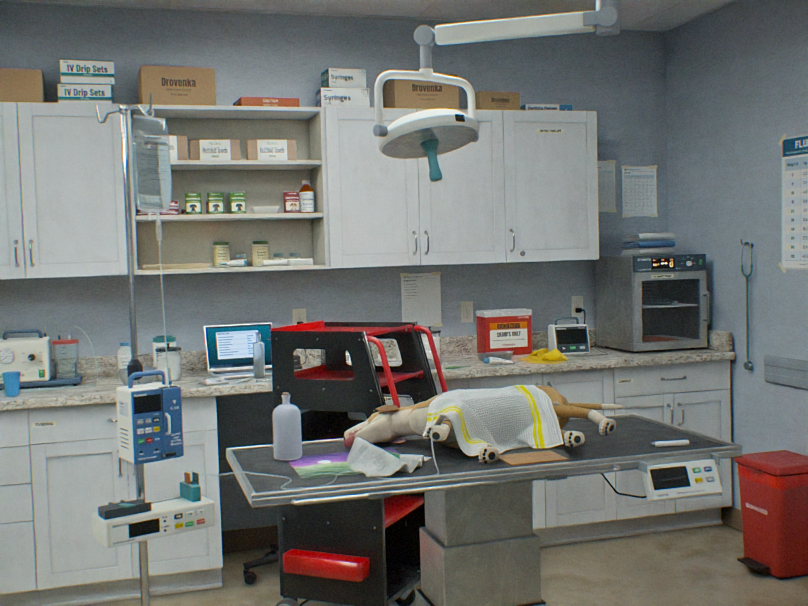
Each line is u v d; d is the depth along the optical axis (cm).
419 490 248.1
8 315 440.6
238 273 470.0
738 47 470.3
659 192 535.5
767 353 459.0
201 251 463.5
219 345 453.2
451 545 278.2
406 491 247.1
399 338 394.4
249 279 471.7
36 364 417.3
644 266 481.9
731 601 388.4
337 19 478.7
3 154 407.6
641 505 472.4
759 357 465.0
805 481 409.3
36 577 393.3
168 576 416.7
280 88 472.0
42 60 440.0
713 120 492.6
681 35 517.1
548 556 451.6
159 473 405.3
